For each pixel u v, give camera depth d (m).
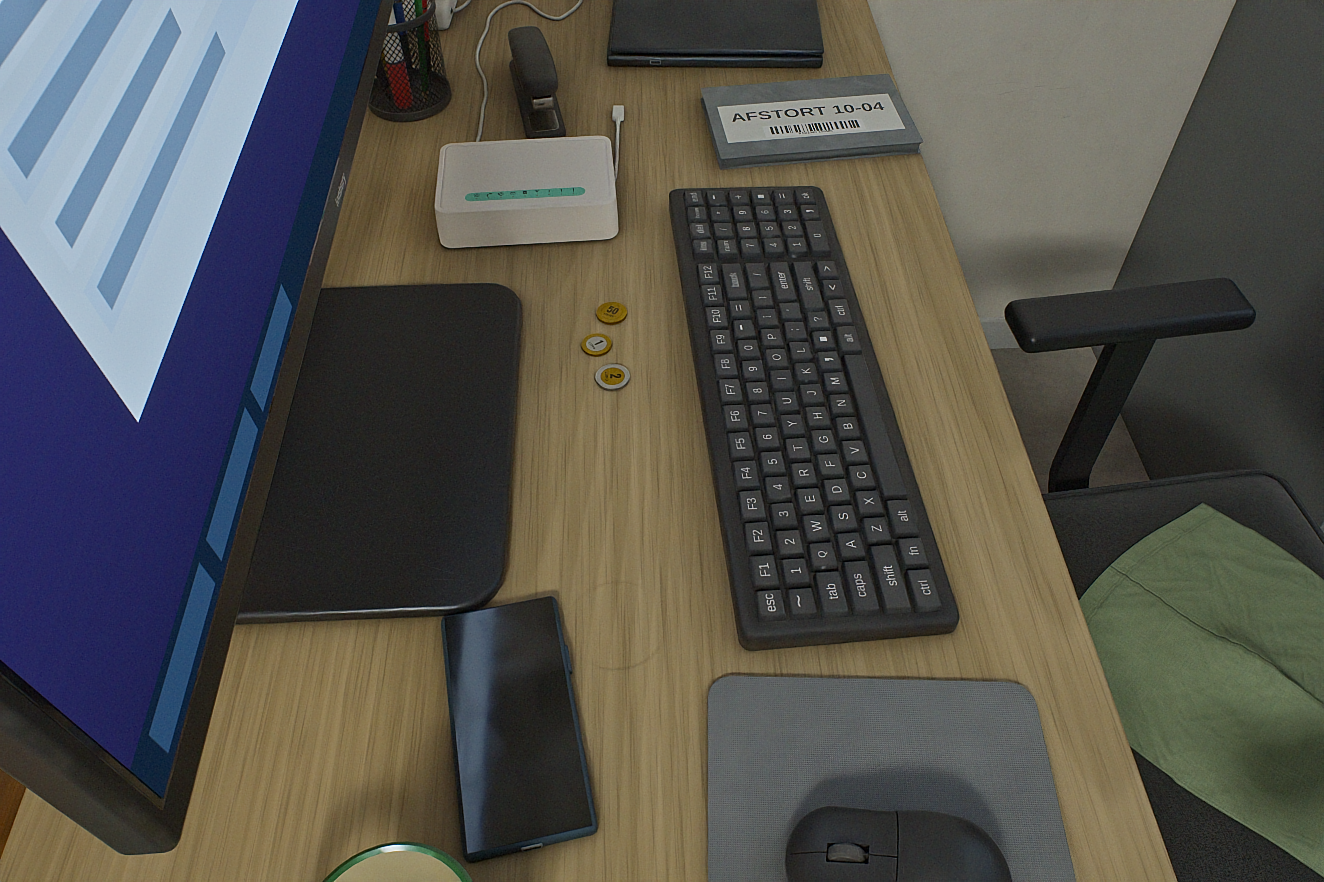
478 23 1.119
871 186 0.926
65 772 0.298
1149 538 1.045
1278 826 0.850
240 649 0.629
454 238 0.861
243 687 0.612
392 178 0.938
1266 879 0.828
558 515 0.692
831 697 0.602
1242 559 1.023
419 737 0.591
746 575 0.638
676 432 0.739
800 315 0.786
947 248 0.870
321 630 0.637
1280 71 1.307
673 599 0.650
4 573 0.273
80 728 0.301
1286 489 1.103
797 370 0.748
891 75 1.046
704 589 0.654
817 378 0.743
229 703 0.606
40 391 0.295
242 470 0.422
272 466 0.454
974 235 1.689
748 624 0.615
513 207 0.847
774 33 1.059
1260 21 1.344
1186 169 1.535
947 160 1.576
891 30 1.411
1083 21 1.413
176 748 0.353
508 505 0.687
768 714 0.595
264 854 0.549
